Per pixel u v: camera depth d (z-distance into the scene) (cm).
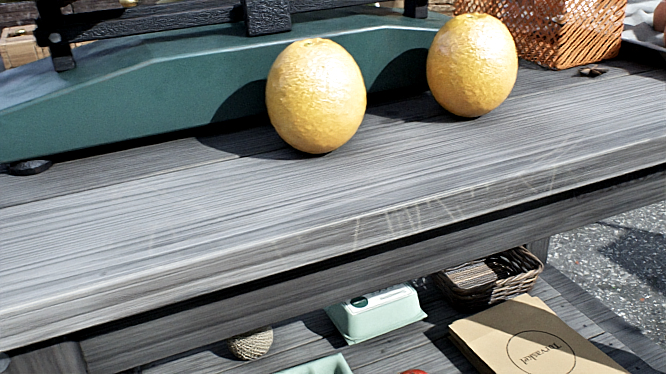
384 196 39.1
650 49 62.3
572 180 43.7
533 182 42.1
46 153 44.0
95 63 46.6
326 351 102.8
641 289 160.0
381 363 99.8
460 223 49.2
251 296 43.7
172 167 44.5
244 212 38.0
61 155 47.5
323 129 41.7
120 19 45.5
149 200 40.1
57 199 40.8
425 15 57.6
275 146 47.2
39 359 36.2
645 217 192.2
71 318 32.0
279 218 37.2
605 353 99.5
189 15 47.4
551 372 91.6
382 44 51.4
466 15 48.2
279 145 47.3
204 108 47.4
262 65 47.8
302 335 106.7
